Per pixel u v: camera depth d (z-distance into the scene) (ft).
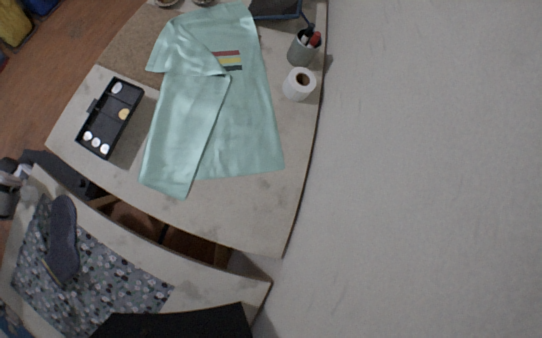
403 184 0.548
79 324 0.541
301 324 0.494
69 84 4.342
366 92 1.098
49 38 5.077
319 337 0.340
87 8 5.790
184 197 1.307
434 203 0.364
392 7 1.001
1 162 2.155
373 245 0.518
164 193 1.311
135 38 2.022
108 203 2.193
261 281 0.998
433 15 0.623
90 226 1.102
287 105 1.745
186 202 1.295
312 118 1.690
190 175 1.380
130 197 1.271
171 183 1.350
